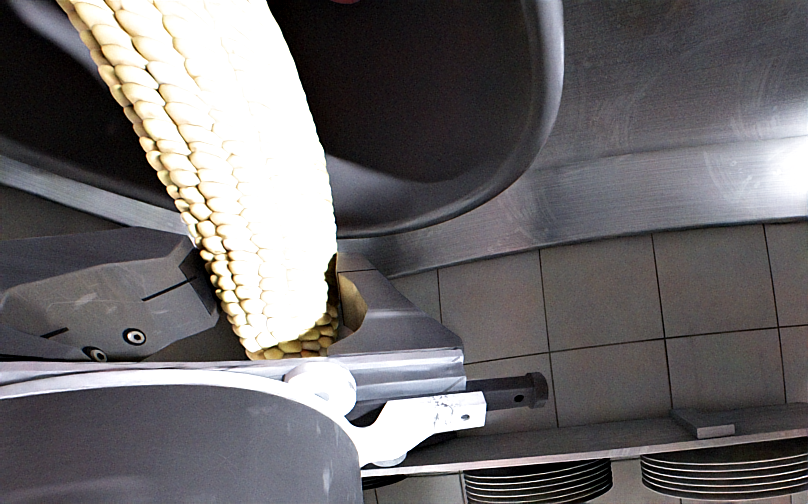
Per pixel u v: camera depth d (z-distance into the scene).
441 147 0.282
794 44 0.407
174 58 0.111
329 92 0.277
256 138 0.120
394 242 0.638
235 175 0.116
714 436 0.344
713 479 0.381
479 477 0.415
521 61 0.188
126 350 0.102
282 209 0.122
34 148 0.212
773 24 0.382
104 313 0.097
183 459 0.052
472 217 0.623
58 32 0.219
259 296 0.121
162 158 0.112
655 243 0.622
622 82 0.434
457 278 0.655
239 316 0.122
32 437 0.050
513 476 0.400
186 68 0.112
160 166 0.116
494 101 0.238
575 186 0.605
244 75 0.119
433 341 0.116
